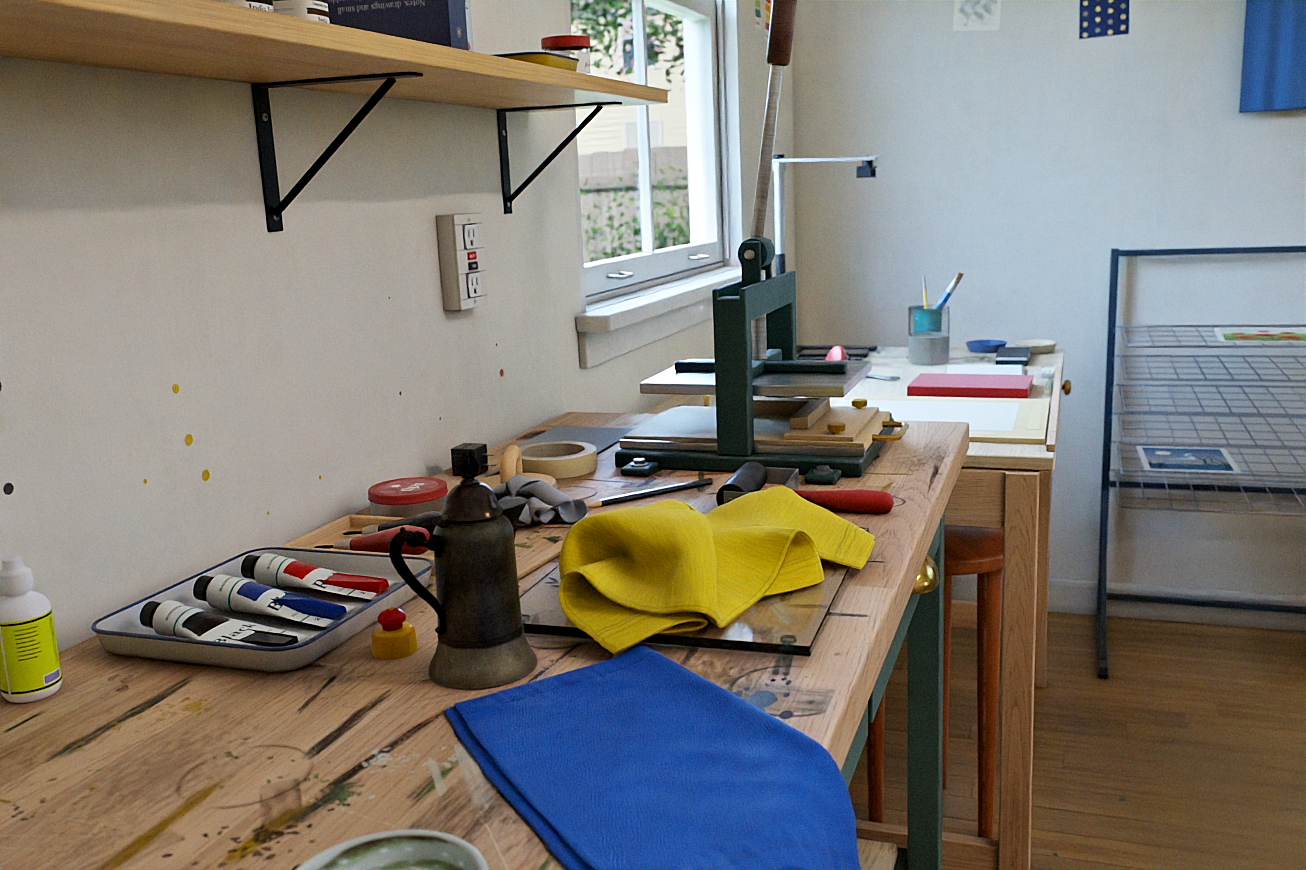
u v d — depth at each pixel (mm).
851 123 3180
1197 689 2754
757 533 970
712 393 1408
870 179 3195
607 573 898
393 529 1090
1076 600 3241
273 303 1162
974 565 1986
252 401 1136
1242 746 2479
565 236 1817
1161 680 2809
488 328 1587
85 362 945
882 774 2203
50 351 913
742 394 1363
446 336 1482
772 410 1544
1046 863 2088
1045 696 2747
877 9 3099
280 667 847
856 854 652
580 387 1890
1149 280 3021
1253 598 3091
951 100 3086
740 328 1347
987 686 2087
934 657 1640
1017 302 3137
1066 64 2979
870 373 2422
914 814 1699
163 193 1019
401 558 787
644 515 924
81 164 935
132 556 998
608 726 736
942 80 3083
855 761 990
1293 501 3019
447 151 1471
